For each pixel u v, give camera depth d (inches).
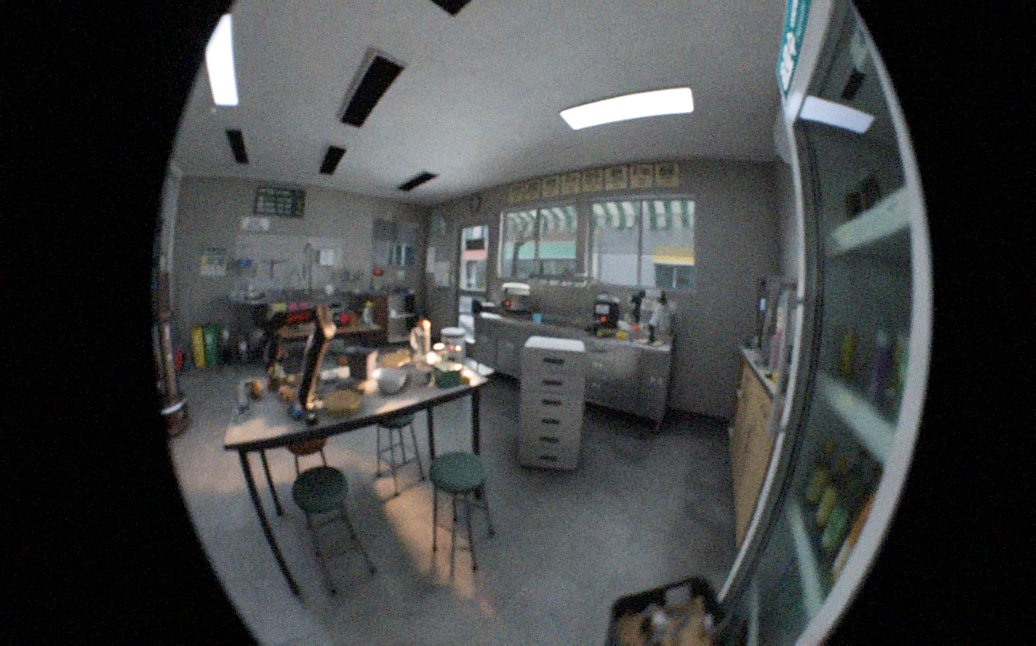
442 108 92.94
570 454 82.07
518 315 149.64
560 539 54.86
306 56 42.91
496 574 43.77
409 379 54.94
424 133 111.20
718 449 87.03
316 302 141.68
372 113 86.62
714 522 52.61
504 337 158.45
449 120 102.50
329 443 69.59
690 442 95.53
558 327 130.62
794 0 8.21
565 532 57.11
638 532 55.41
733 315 102.51
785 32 12.85
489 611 35.03
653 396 106.24
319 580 26.16
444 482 44.18
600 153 128.73
